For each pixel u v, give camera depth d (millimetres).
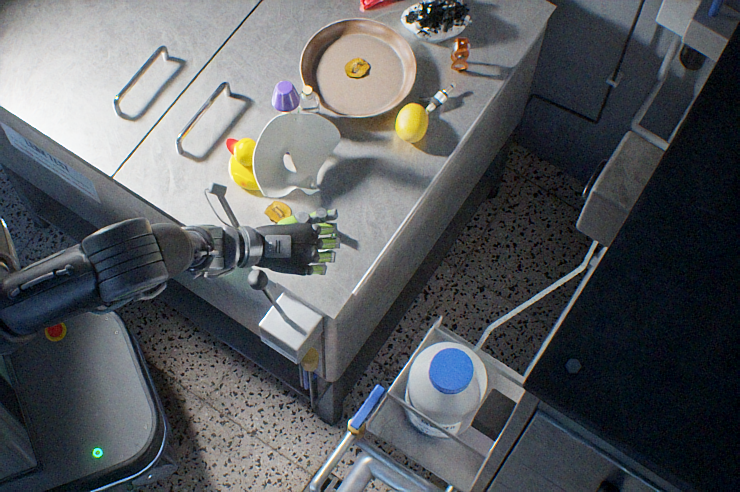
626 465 1148
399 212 1929
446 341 1901
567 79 2440
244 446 2575
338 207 1941
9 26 2145
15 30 2140
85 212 2363
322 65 2045
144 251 1419
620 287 1135
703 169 1178
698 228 1152
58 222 2718
